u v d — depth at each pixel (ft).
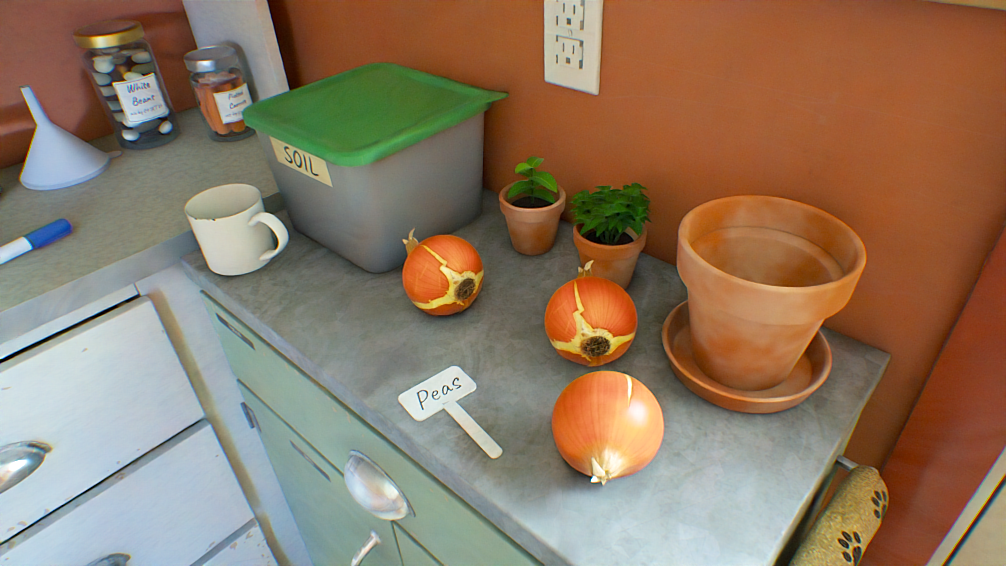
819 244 1.709
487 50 2.384
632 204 1.953
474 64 2.466
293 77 3.444
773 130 1.789
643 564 1.372
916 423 1.858
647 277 2.197
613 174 2.255
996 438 1.719
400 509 1.967
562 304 1.745
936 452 1.859
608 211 1.916
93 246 2.495
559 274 2.230
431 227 2.348
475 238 2.437
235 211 2.400
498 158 2.629
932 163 1.559
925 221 1.632
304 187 2.252
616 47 2.004
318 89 2.426
